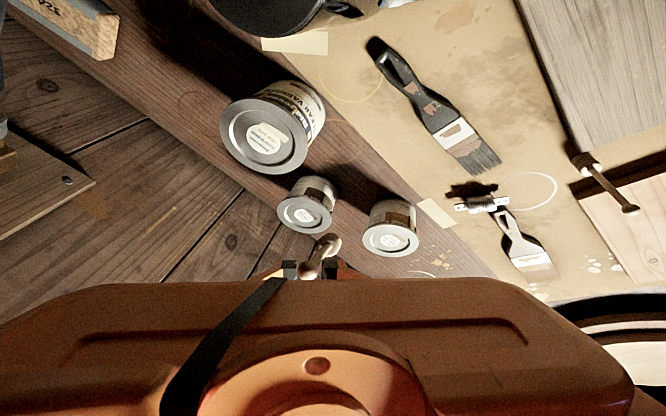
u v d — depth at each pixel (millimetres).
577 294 502
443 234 460
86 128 351
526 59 264
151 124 419
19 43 342
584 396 70
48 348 78
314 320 97
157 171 392
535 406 68
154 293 111
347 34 279
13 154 254
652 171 307
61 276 271
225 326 76
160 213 367
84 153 336
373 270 579
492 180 367
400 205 406
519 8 233
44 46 361
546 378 74
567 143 313
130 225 335
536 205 381
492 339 93
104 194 331
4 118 217
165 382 60
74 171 310
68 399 54
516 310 107
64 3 289
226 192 460
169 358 80
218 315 98
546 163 335
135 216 344
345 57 294
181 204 394
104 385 56
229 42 307
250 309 89
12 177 271
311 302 108
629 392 73
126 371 60
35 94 329
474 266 504
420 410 74
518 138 320
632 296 477
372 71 299
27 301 248
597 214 352
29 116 314
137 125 403
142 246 334
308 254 528
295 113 269
